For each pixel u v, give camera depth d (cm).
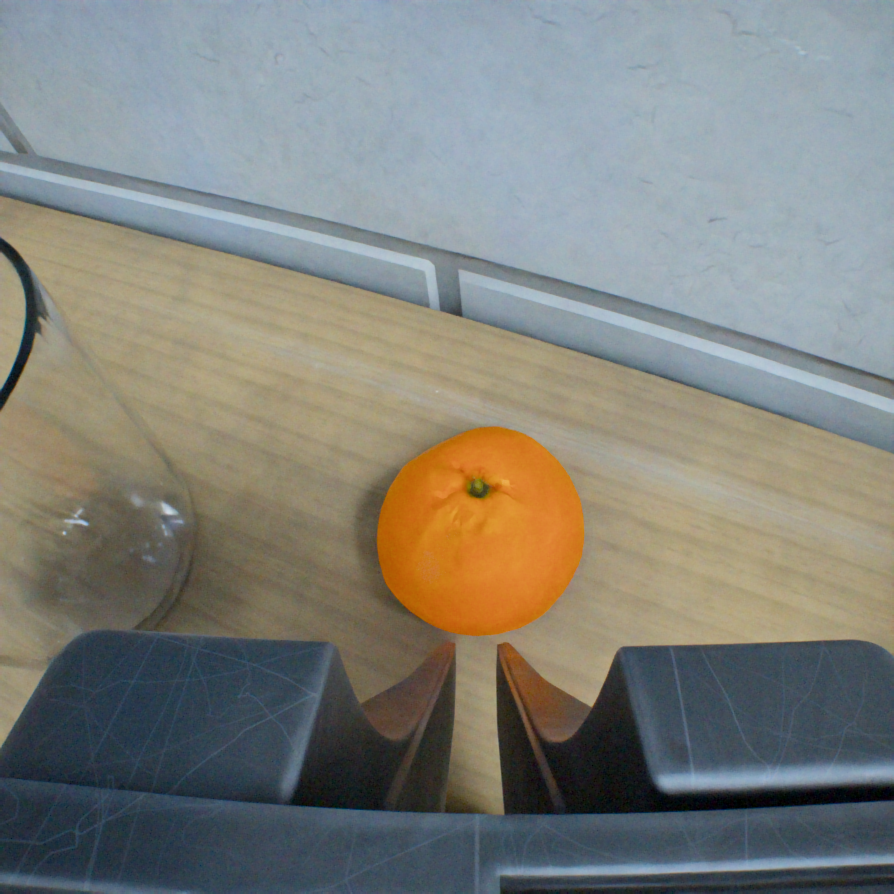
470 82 17.0
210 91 20.8
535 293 23.9
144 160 25.5
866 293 17.4
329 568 20.7
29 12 20.6
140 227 30.3
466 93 17.4
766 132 14.8
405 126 19.2
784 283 18.4
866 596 19.0
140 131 24.0
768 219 16.9
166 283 27.3
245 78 19.8
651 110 15.6
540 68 15.8
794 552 19.9
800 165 15.1
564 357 24.1
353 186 22.4
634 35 14.1
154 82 21.4
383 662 19.1
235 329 25.7
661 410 22.7
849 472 21.1
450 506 15.7
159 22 19.0
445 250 24.0
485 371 24.0
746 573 19.7
